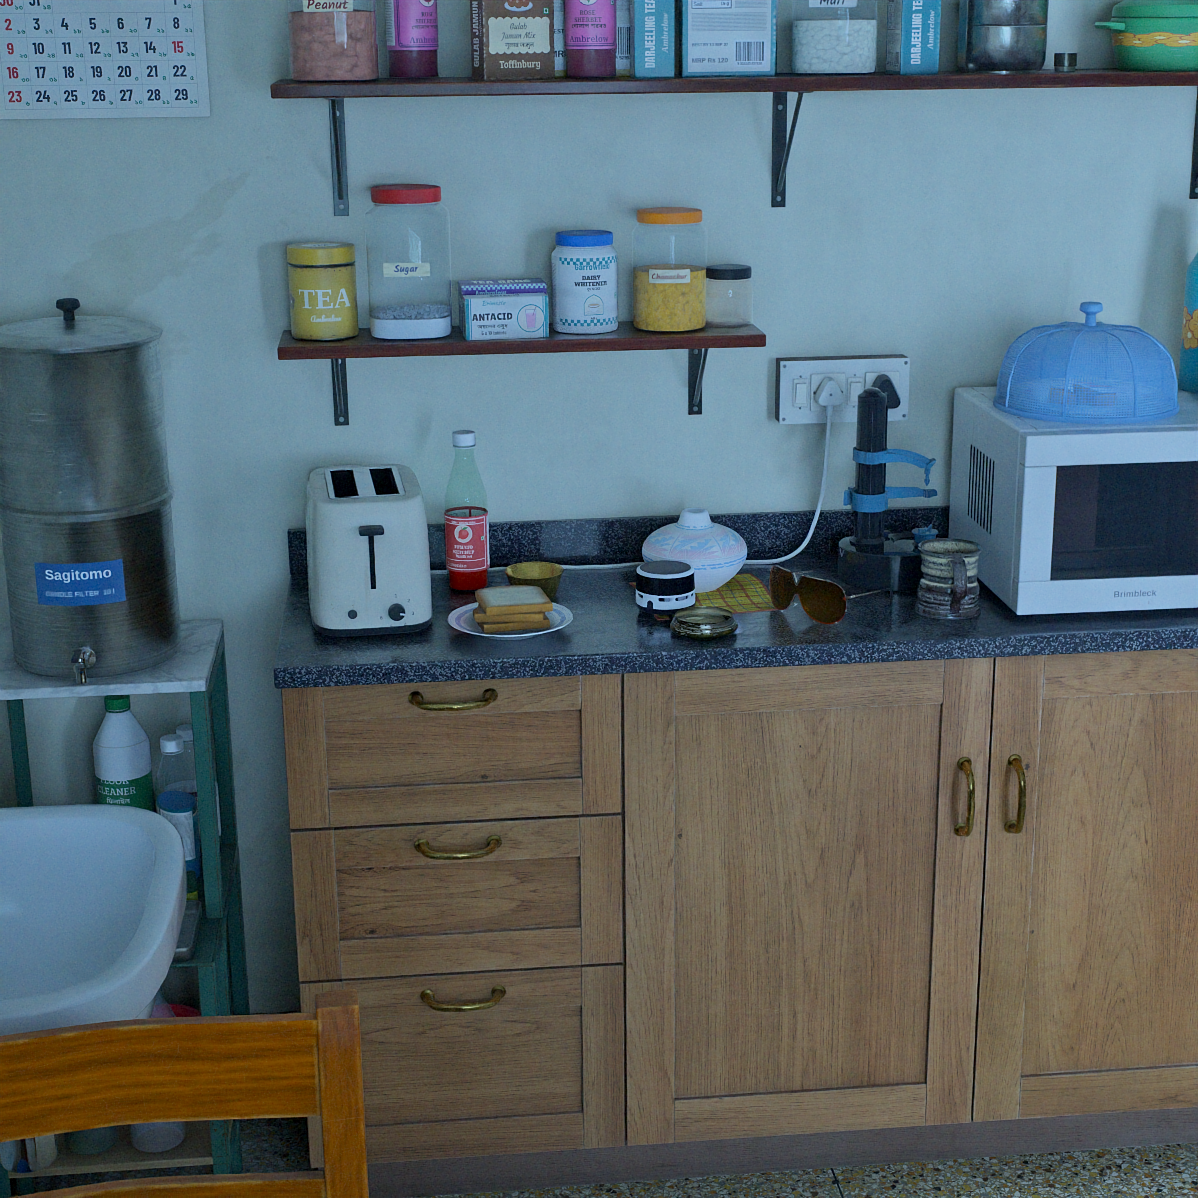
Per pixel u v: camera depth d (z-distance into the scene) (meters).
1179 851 2.818
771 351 2.978
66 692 2.690
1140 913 2.840
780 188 2.896
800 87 2.654
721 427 3.004
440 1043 2.777
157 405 2.701
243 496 2.954
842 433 3.028
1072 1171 2.941
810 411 2.971
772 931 2.784
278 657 2.596
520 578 2.814
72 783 3.053
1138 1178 2.922
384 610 2.660
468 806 2.670
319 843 2.662
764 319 2.963
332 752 2.635
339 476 2.818
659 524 3.021
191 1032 1.602
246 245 2.849
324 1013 1.604
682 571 2.737
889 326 2.987
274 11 2.761
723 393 2.989
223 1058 1.610
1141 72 2.701
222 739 3.014
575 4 2.638
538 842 2.697
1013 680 2.705
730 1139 2.922
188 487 2.941
